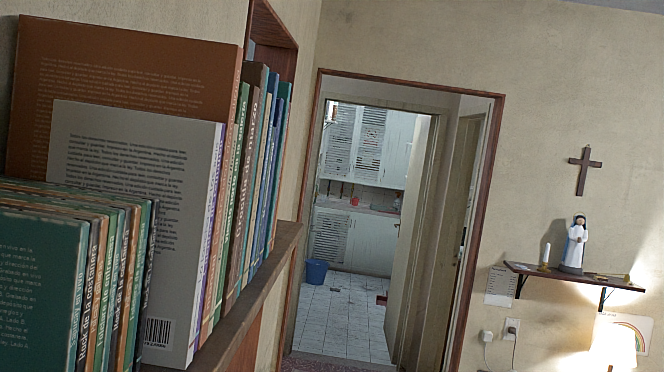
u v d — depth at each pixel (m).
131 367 0.399
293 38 2.007
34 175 0.458
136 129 0.410
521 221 2.922
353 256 7.535
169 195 0.414
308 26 2.478
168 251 0.417
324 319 5.617
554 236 2.921
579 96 2.854
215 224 0.454
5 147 0.466
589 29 2.823
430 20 2.858
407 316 4.549
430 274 4.485
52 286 0.292
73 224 0.289
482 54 2.860
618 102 2.847
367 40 2.882
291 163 2.617
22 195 0.340
